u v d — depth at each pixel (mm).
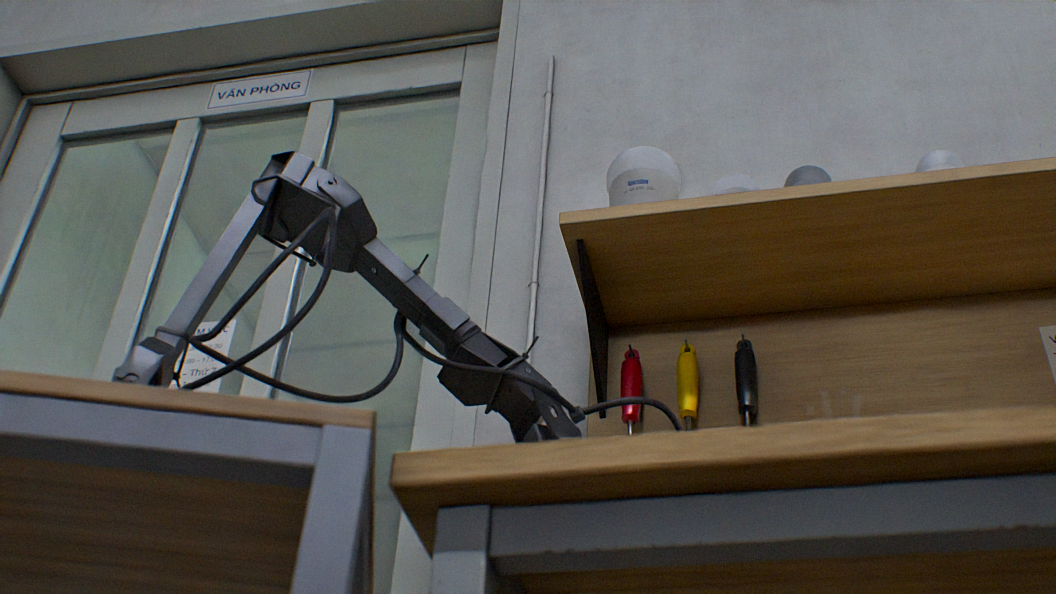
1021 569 969
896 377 1562
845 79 1922
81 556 1066
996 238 1534
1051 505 851
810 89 1926
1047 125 1779
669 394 1621
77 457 883
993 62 1875
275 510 989
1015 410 860
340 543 839
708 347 1652
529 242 1862
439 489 934
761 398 1586
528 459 922
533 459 921
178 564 1067
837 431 880
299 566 826
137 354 1137
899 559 969
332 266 1236
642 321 1695
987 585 991
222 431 883
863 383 1567
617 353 1679
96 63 2463
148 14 2449
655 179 1665
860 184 1494
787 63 1972
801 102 1914
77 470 962
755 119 1913
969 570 975
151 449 870
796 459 876
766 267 1599
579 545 910
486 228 1895
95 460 885
